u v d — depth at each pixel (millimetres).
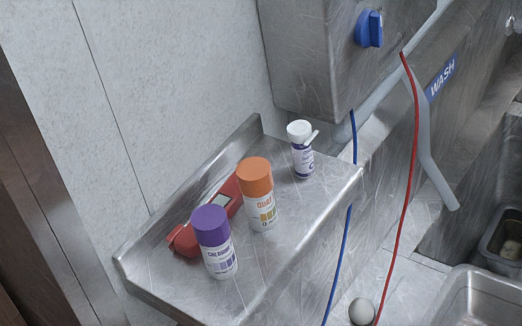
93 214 721
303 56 813
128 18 667
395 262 1203
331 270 1106
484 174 1410
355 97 864
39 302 827
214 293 730
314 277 1063
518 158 1446
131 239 773
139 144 739
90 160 692
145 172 762
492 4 1305
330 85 814
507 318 1033
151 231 783
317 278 1074
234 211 801
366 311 1096
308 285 1056
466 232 1451
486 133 1368
